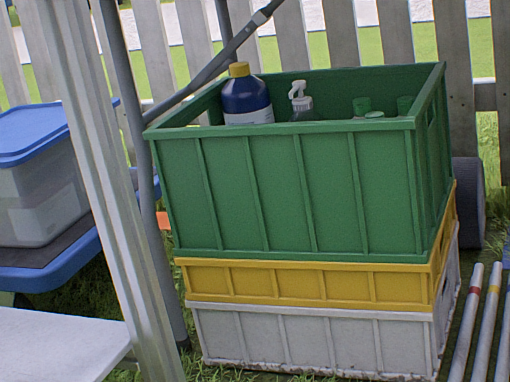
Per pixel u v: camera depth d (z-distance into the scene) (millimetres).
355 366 1098
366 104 1154
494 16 1412
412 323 1027
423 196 947
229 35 1432
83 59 756
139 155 1144
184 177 1065
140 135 1132
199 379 1183
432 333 1031
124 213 826
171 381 917
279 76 1244
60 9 730
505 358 1056
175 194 1084
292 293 1082
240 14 1612
